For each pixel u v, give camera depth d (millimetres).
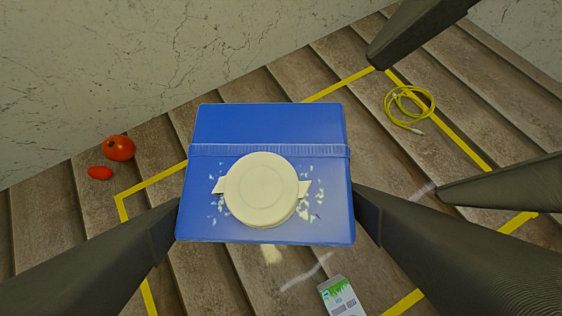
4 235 614
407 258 62
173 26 531
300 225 83
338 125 98
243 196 79
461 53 765
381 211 74
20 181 675
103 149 617
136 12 469
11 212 639
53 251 590
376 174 619
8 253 595
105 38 480
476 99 692
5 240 609
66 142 644
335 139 95
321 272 534
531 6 670
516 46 744
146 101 668
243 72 775
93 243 63
